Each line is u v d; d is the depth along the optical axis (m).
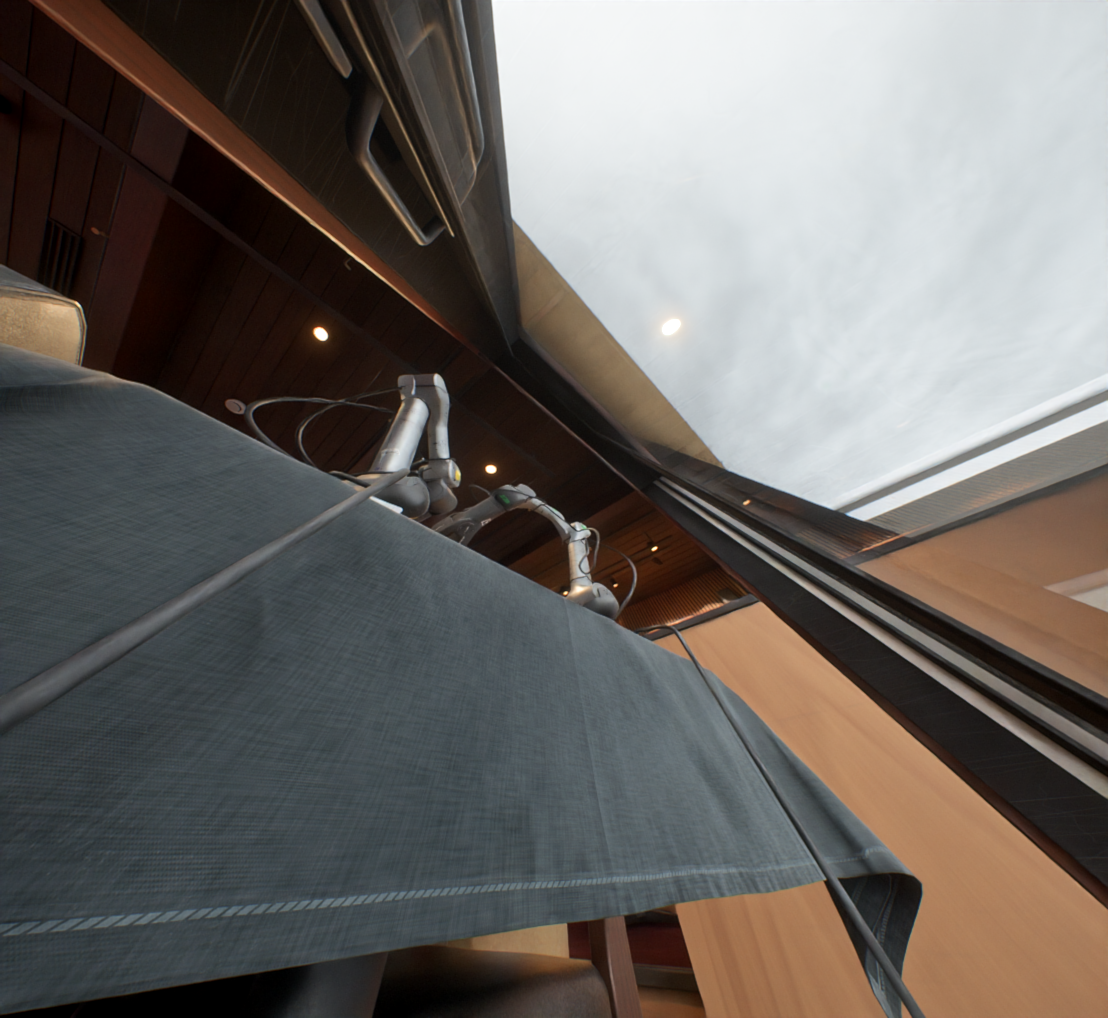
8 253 1.626
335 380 2.095
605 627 0.302
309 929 0.070
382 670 0.124
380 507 0.208
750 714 0.367
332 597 0.134
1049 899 0.471
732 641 1.065
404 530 0.205
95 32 0.170
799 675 0.875
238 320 1.853
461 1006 0.256
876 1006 0.493
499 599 0.218
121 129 1.375
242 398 2.149
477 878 0.096
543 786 0.132
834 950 0.549
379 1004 0.241
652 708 0.244
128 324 1.648
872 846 0.247
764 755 0.322
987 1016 0.442
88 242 1.608
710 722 0.297
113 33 0.174
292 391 2.131
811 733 0.772
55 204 1.516
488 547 3.221
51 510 0.097
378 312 1.853
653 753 0.201
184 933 0.061
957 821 0.565
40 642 0.076
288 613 0.117
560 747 0.155
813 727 0.778
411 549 0.193
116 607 0.089
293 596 0.123
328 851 0.081
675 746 0.225
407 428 0.413
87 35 0.169
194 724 0.081
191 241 1.543
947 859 0.544
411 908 0.083
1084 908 0.453
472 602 0.195
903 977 0.496
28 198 1.499
